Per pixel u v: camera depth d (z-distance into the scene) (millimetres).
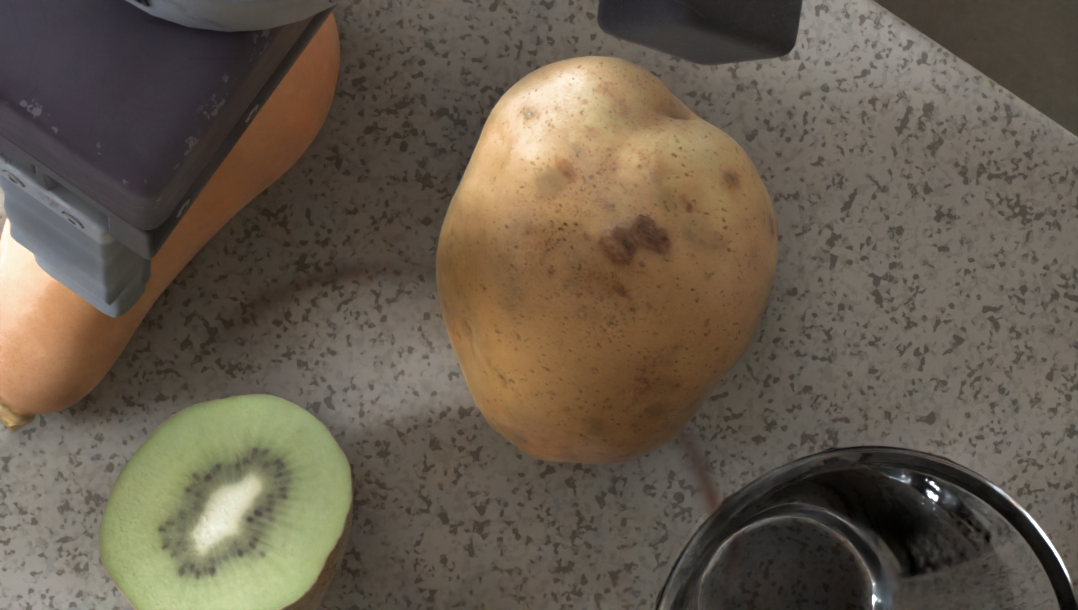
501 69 644
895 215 650
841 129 649
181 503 609
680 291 578
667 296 578
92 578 640
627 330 578
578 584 647
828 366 650
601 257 575
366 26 642
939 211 651
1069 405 654
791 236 649
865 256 650
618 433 595
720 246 582
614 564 648
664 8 416
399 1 642
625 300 577
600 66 598
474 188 592
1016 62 1572
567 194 578
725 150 590
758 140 648
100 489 640
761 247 592
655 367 584
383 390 644
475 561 645
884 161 650
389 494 644
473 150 644
